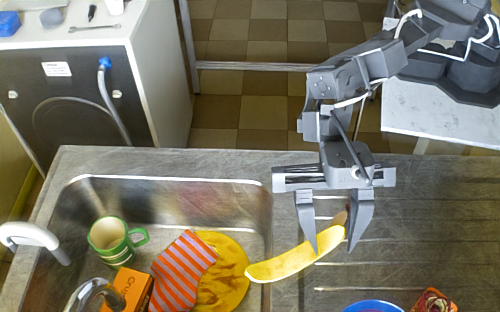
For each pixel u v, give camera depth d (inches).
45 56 48.54
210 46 100.01
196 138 80.89
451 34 23.20
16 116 57.25
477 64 33.55
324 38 100.94
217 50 98.86
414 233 28.32
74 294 16.95
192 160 32.85
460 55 34.47
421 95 35.83
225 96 88.31
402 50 19.50
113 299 20.27
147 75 53.45
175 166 32.51
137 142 60.16
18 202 69.56
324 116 18.59
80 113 56.06
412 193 30.49
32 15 50.74
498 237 27.72
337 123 16.69
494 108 34.61
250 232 35.76
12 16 47.20
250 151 33.19
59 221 30.70
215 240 34.72
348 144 15.38
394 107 34.92
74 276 32.41
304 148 78.47
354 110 84.60
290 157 32.76
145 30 51.71
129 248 32.69
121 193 33.53
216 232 35.06
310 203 19.36
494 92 35.44
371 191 19.31
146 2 51.45
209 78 92.27
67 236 31.74
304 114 19.08
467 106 34.83
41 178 75.57
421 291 25.58
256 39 101.28
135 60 48.59
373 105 85.41
